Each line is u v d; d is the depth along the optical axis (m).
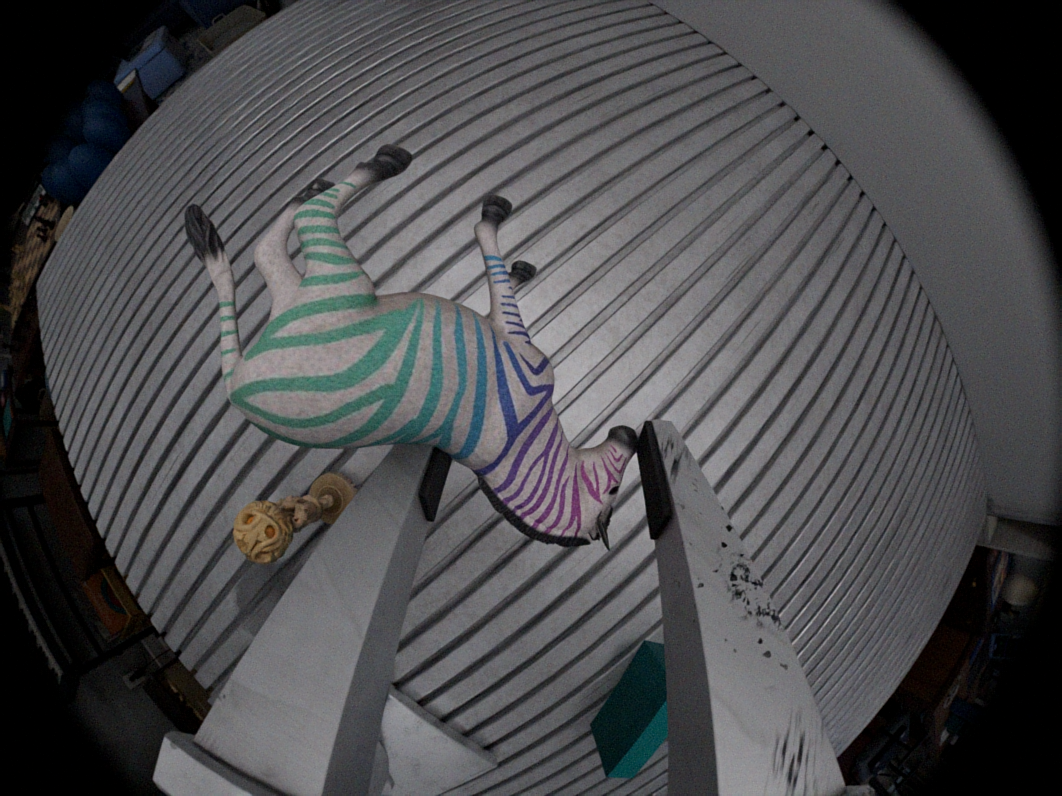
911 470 0.347
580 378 0.317
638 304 0.323
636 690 0.273
